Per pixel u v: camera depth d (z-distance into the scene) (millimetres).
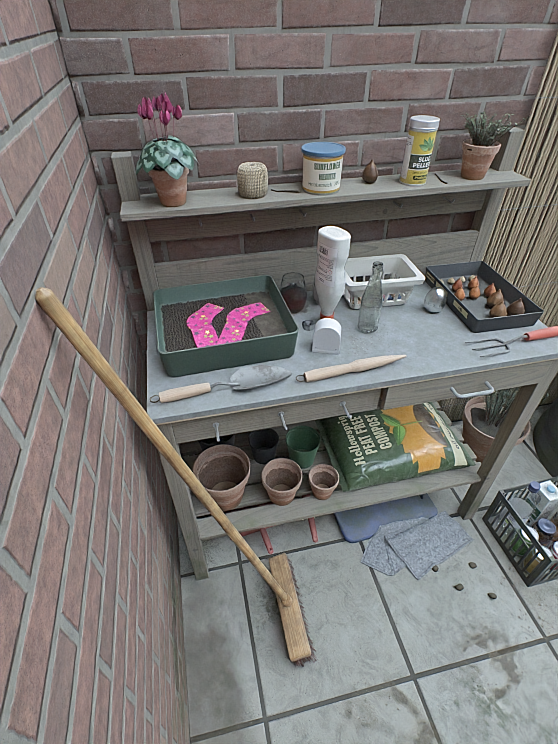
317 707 1233
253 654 1334
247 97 1010
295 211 1180
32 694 378
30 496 433
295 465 1424
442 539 1595
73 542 532
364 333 1163
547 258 1533
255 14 915
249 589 1480
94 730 508
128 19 875
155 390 996
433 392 1092
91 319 794
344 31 970
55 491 499
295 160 1124
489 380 1111
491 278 1339
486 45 1049
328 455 1596
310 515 1412
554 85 1127
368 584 1492
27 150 582
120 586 715
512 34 1046
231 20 912
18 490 409
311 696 1251
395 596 1460
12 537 385
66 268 682
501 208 1360
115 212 1111
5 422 404
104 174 1049
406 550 1567
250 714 1221
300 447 1613
